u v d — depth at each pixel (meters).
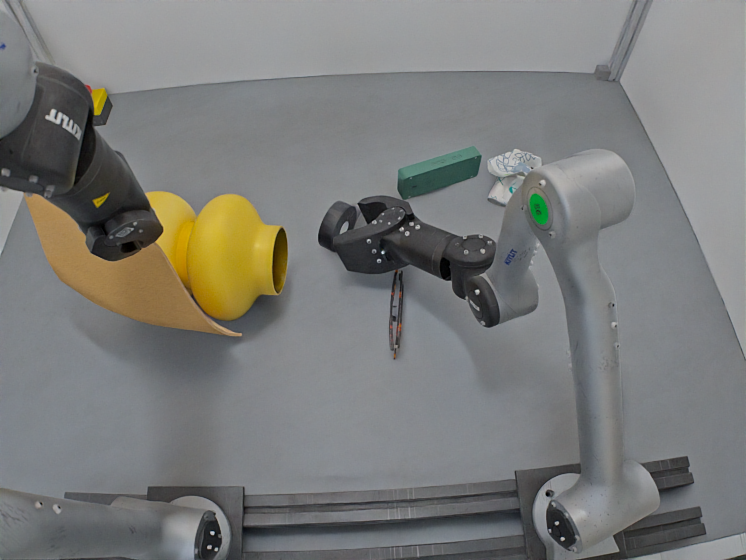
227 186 0.944
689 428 0.701
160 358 0.765
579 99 1.078
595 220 0.374
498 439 0.701
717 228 0.819
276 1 0.947
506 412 0.721
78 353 0.768
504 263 0.535
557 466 0.636
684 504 0.643
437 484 0.670
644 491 0.490
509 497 0.629
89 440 0.696
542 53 1.083
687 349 0.767
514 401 0.730
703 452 0.681
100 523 0.351
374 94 1.078
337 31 1.018
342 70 1.105
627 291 0.824
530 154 0.975
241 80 1.108
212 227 0.657
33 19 0.905
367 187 0.940
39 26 0.922
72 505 0.328
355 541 0.633
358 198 0.926
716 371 0.746
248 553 0.588
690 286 0.828
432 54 1.080
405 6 0.975
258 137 1.012
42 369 0.752
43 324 0.794
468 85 1.096
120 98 1.091
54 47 0.971
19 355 0.764
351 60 1.084
